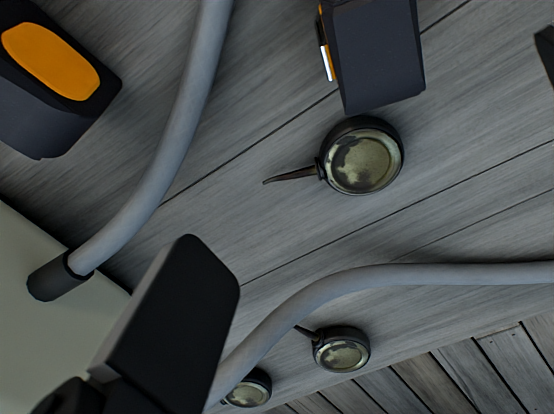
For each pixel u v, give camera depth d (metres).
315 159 0.295
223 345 0.096
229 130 0.295
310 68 0.269
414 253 0.361
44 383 0.274
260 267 0.374
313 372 0.466
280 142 0.300
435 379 1.549
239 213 0.338
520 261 0.364
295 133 0.295
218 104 0.284
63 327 0.300
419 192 0.324
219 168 0.313
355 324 0.417
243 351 0.289
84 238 0.356
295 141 0.299
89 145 0.304
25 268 0.298
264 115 0.288
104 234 0.273
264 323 0.299
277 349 0.443
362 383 1.576
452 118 0.288
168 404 0.078
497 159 0.306
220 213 0.338
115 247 0.278
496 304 0.396
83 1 0.250
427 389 1.587
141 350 0.078
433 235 0.349
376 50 0.191
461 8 0.249
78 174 0.319
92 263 0.281
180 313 0.089
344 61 0.194
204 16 0.236
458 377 1.537
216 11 0.233
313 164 0.310
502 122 0.290
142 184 0.268
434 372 1.524
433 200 0.328
